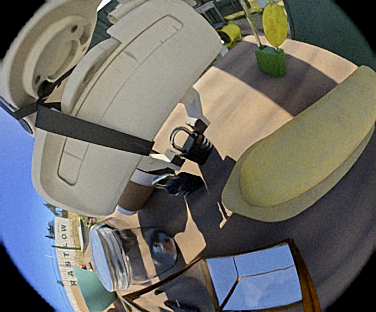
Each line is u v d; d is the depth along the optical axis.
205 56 0.075
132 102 0.063
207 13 1.963
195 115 0.108
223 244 0.096
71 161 0.053
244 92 0.141
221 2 1.647
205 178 0.136
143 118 0.071
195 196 0.135
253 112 0.125
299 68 0.096
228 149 0.131
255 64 0.143
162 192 0.167
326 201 0.054
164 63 0.063
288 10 0.115
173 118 0.210
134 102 0.064
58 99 0.068
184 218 0.133
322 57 0.069
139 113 0.068
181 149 0.113
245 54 0.161
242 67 0.156
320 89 0.075
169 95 0.075
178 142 0.182
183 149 0.116
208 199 0.125
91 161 0.060
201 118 0.109
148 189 0.146
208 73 0.200
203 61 0.076
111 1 0.779
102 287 0.131
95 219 2.575
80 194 0.060
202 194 0.131
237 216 0.101
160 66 0.063
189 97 0.092
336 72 0.056
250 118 0.126
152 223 0.159
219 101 0.161
